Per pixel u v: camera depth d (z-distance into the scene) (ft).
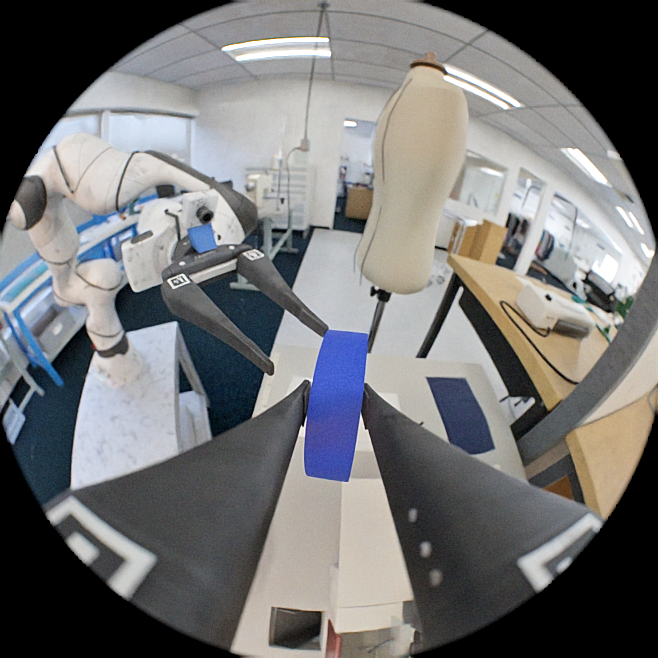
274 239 10.863
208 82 6.252
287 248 9.447
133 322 5.186
